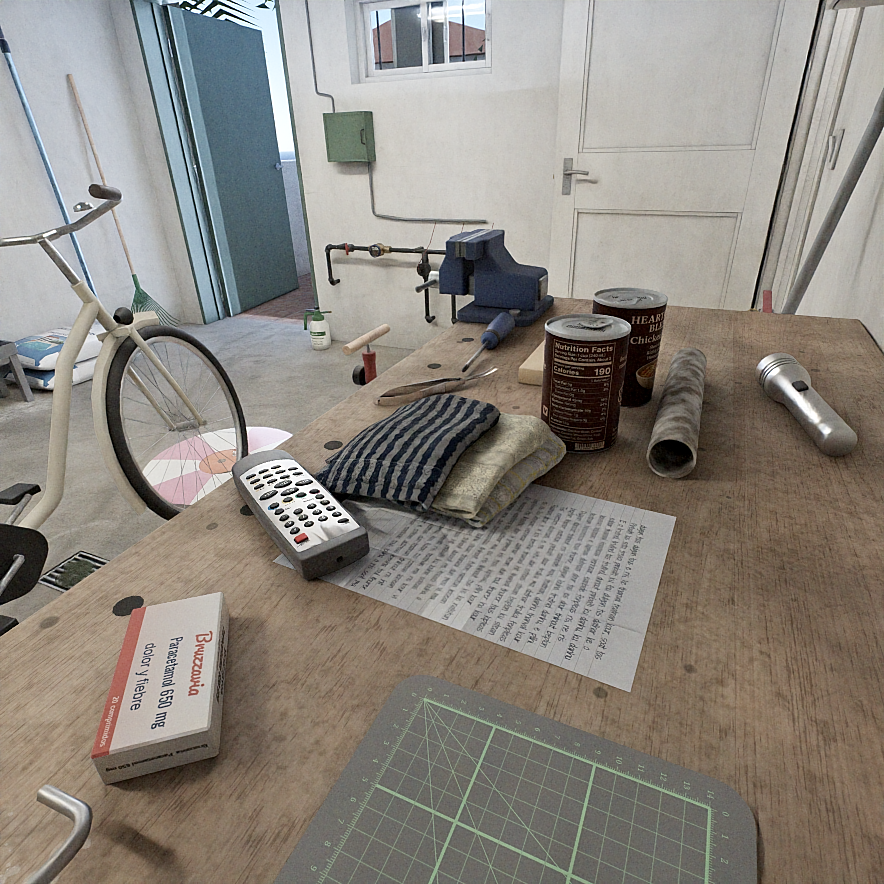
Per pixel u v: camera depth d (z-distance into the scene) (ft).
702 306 8.827
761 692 0.997
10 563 4.563
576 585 1.246
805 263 3.354
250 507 1.518
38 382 10.171
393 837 0.797
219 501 1.584
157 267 13.234
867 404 2.025
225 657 1.084
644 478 1.629
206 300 13.872
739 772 0.873
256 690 1.029
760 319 2.979
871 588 1.215
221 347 12.369
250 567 1.331
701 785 0.849
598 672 1.042
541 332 2.884
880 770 0.870
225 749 0.930
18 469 7.819
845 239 3.646
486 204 9.984
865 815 0.814
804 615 1.152
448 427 1.583
